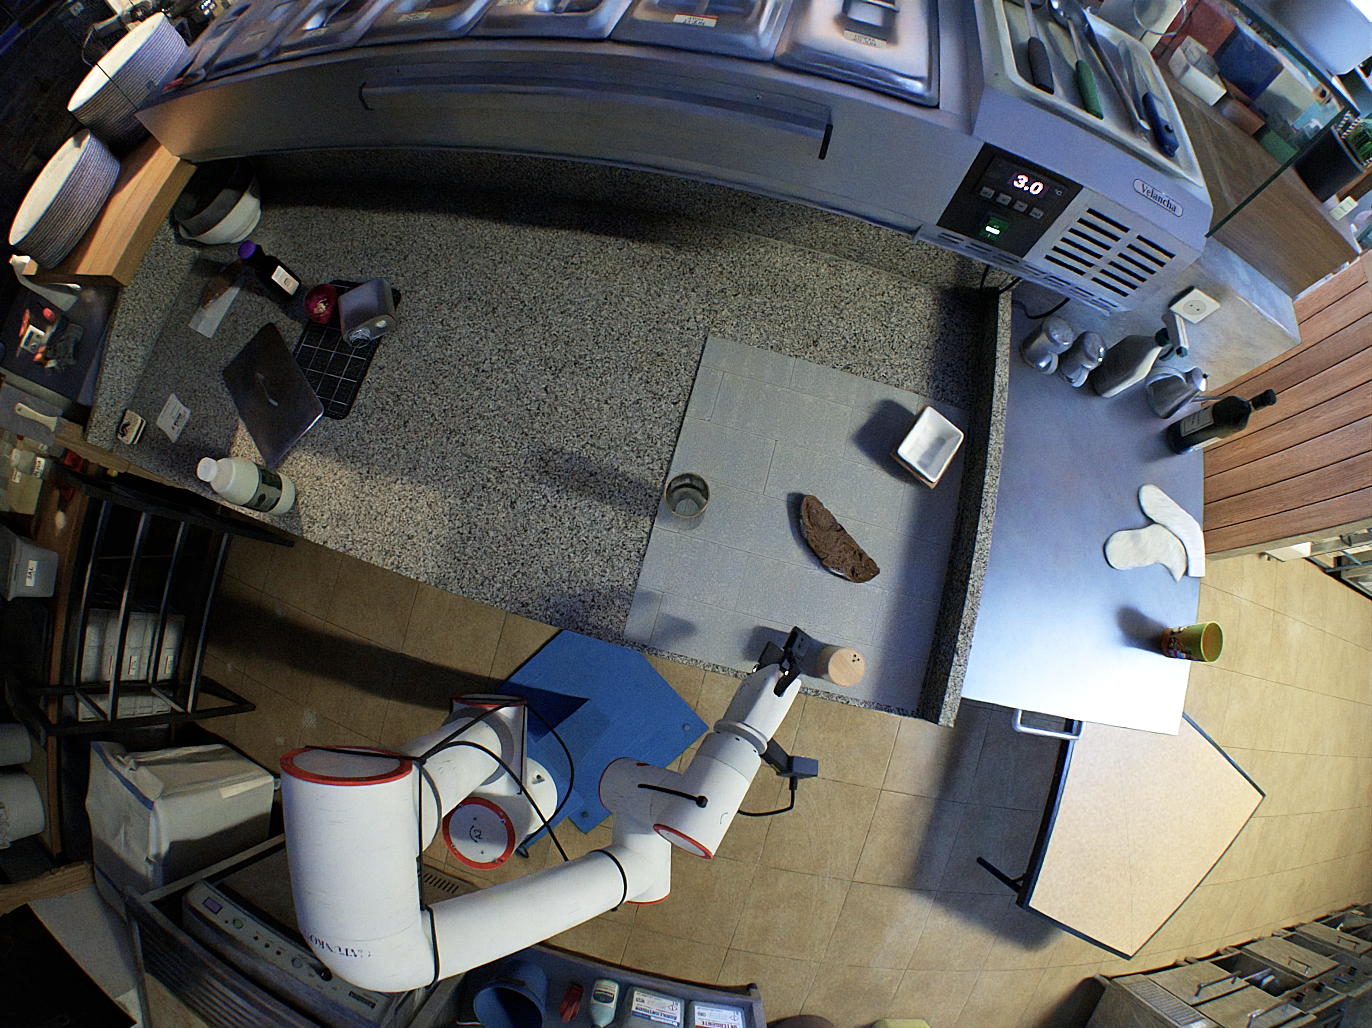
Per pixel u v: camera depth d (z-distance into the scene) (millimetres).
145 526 1096
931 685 870
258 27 496
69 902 743
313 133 621
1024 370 994
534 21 458
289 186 1106
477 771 607
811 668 891
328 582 1775
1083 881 1236
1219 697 1662
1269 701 1642
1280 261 628
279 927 885
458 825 719
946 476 950
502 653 1734
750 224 1014
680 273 1028
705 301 1016
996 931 1527
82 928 700
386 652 1732
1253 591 1742
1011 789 1634
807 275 1028
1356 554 1502
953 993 1480
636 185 979
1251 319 710
